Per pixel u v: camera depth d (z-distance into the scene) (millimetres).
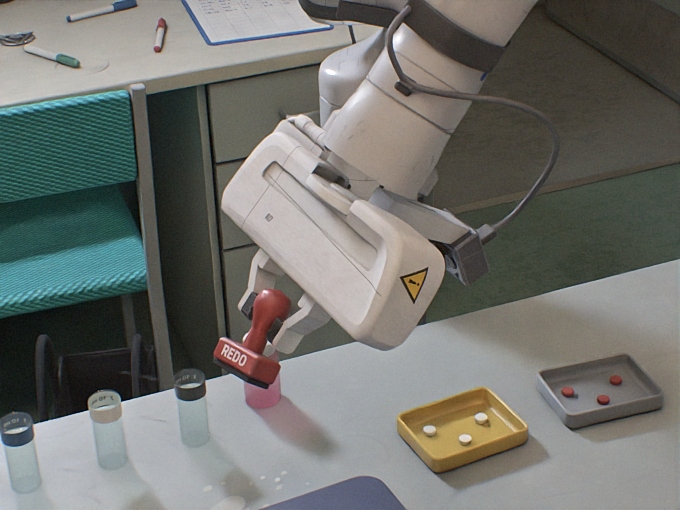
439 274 891
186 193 2517
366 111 904
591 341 1241
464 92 904
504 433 1121
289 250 940
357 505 1049
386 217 895
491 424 1132
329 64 1269
